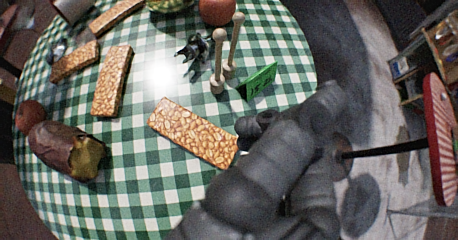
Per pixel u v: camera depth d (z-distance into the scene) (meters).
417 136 1.624
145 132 0.200
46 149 0.121
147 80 0.219
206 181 0.194
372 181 1.324
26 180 0.138
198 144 0.191
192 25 0.254
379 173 1.360
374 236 1.157
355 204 1.240
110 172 0.179
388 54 1.973
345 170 1.292
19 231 0.566
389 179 1.358
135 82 0.216
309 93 0.246
